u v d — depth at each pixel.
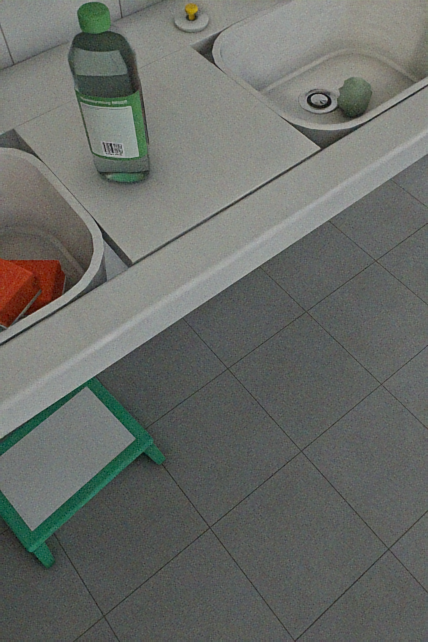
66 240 0.800
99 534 1.303
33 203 0.806
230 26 0.892
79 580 1.252
